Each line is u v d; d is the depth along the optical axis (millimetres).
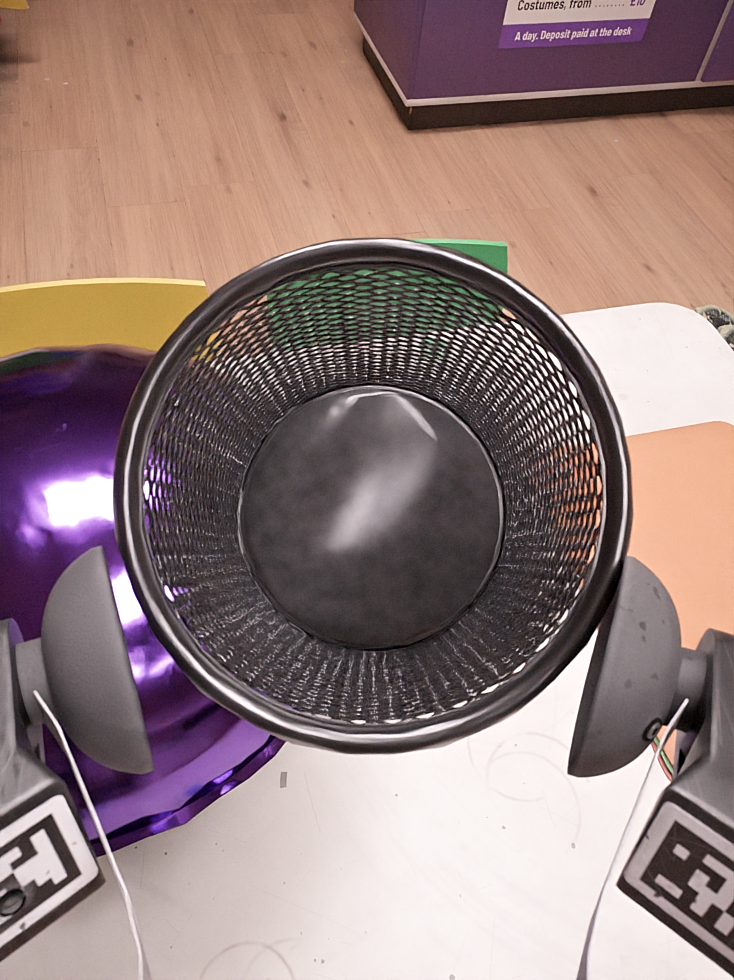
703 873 104
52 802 102
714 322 1629
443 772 520
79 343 847
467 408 217
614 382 768
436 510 227
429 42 2002
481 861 488
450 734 128
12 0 2100
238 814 494
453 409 231
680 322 834
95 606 117
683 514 663
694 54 2240
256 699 131
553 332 134
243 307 139
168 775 366
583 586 134
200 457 173
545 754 533
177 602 137
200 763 375
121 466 132
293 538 227
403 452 228
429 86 2095
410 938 460
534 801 514
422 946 458
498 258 917
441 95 2125
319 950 452
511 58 2096
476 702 132
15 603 354
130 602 364
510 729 542
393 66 2164
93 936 448
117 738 117
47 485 386
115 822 370
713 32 2202
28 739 118
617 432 132
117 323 841
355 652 221
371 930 461
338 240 135
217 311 135
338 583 226
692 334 823
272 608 224
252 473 228
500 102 2233
